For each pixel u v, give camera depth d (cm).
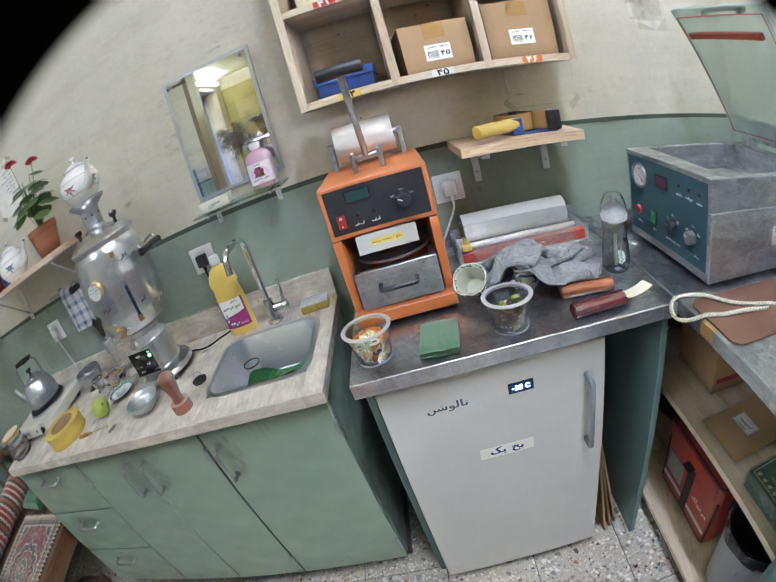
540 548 130.2
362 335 86.1
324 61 94.3
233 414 94.1
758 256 77.3
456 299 96.6
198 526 121.0
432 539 129.1
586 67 100.8
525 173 119.0
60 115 83.5
